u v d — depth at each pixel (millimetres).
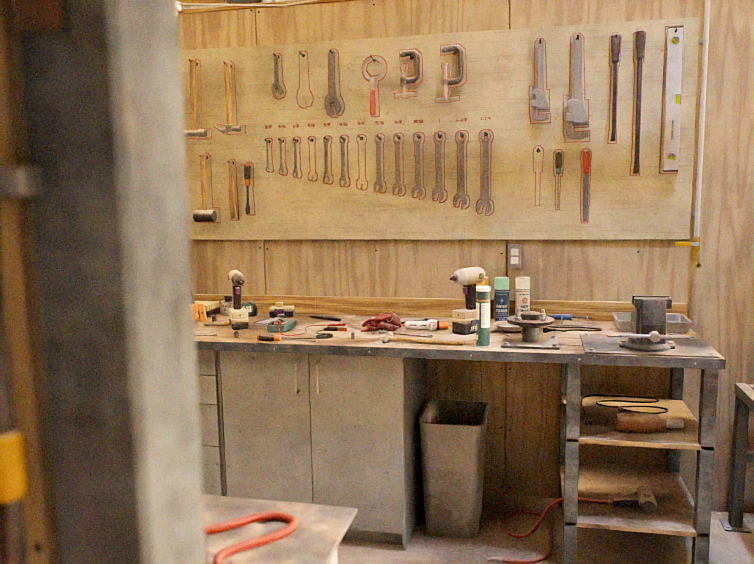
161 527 571
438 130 3245
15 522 534
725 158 3014
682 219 3067
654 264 3137
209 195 3539
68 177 522
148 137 543
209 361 2991
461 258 3323
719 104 2991
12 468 524
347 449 2906
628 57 3025
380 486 2896
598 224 3147
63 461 558
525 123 3156
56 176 525
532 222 3209
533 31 3095
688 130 3013
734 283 3075
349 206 3387
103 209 520
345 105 3324
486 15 3148
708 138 3018
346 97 3318
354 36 3290
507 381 3356
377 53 3257
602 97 3070
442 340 2739
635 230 3116
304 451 2950
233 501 1367
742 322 3090
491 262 3295
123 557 558
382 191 3342
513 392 3357
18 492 529
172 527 588
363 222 3383
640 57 2974
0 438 518
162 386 569
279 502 1360
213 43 3445
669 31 2940
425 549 2940
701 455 2564
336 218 3410
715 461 3196
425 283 3378
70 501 562
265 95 3403
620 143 3080
